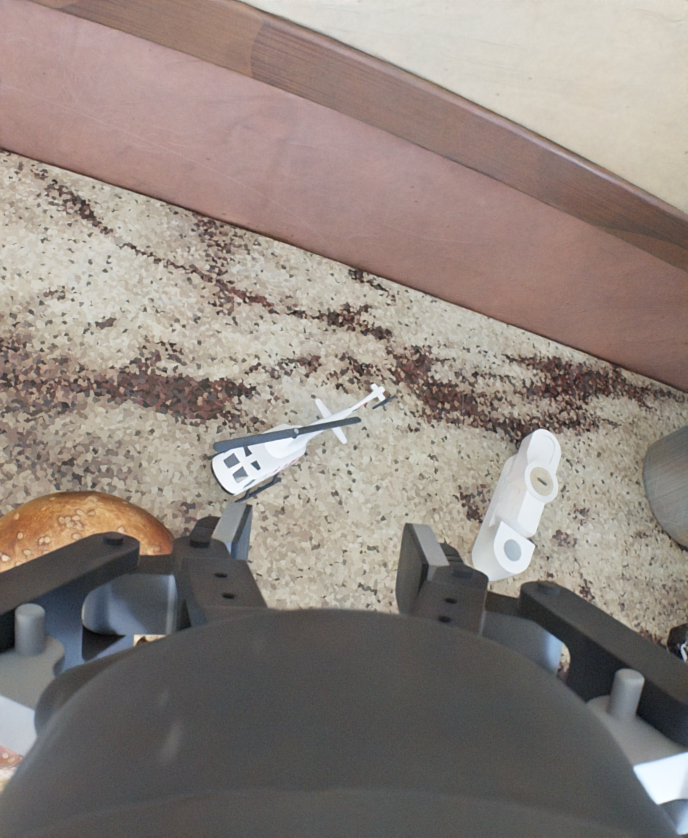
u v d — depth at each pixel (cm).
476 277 43.1
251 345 37.3
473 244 40.6
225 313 37.5
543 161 34.1
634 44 28.3
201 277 38.0
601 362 48.4
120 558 14.0
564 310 45.0
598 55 29.2
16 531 23.8
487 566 35.6
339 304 41.0
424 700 5.1
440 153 34.4
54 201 36.4
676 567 42.5
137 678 6.0
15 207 35.3
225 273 38.7
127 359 34.0
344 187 37.8
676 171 34.2
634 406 47.8
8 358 31.5
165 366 34.7
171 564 15.1
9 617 10.8
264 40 29.8
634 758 9.4
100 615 14.3
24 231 34.9
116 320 34.7
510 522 36.3
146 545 24.9
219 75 32.2
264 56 30.5
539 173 34.8
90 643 13.9
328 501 34.9
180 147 36.3
